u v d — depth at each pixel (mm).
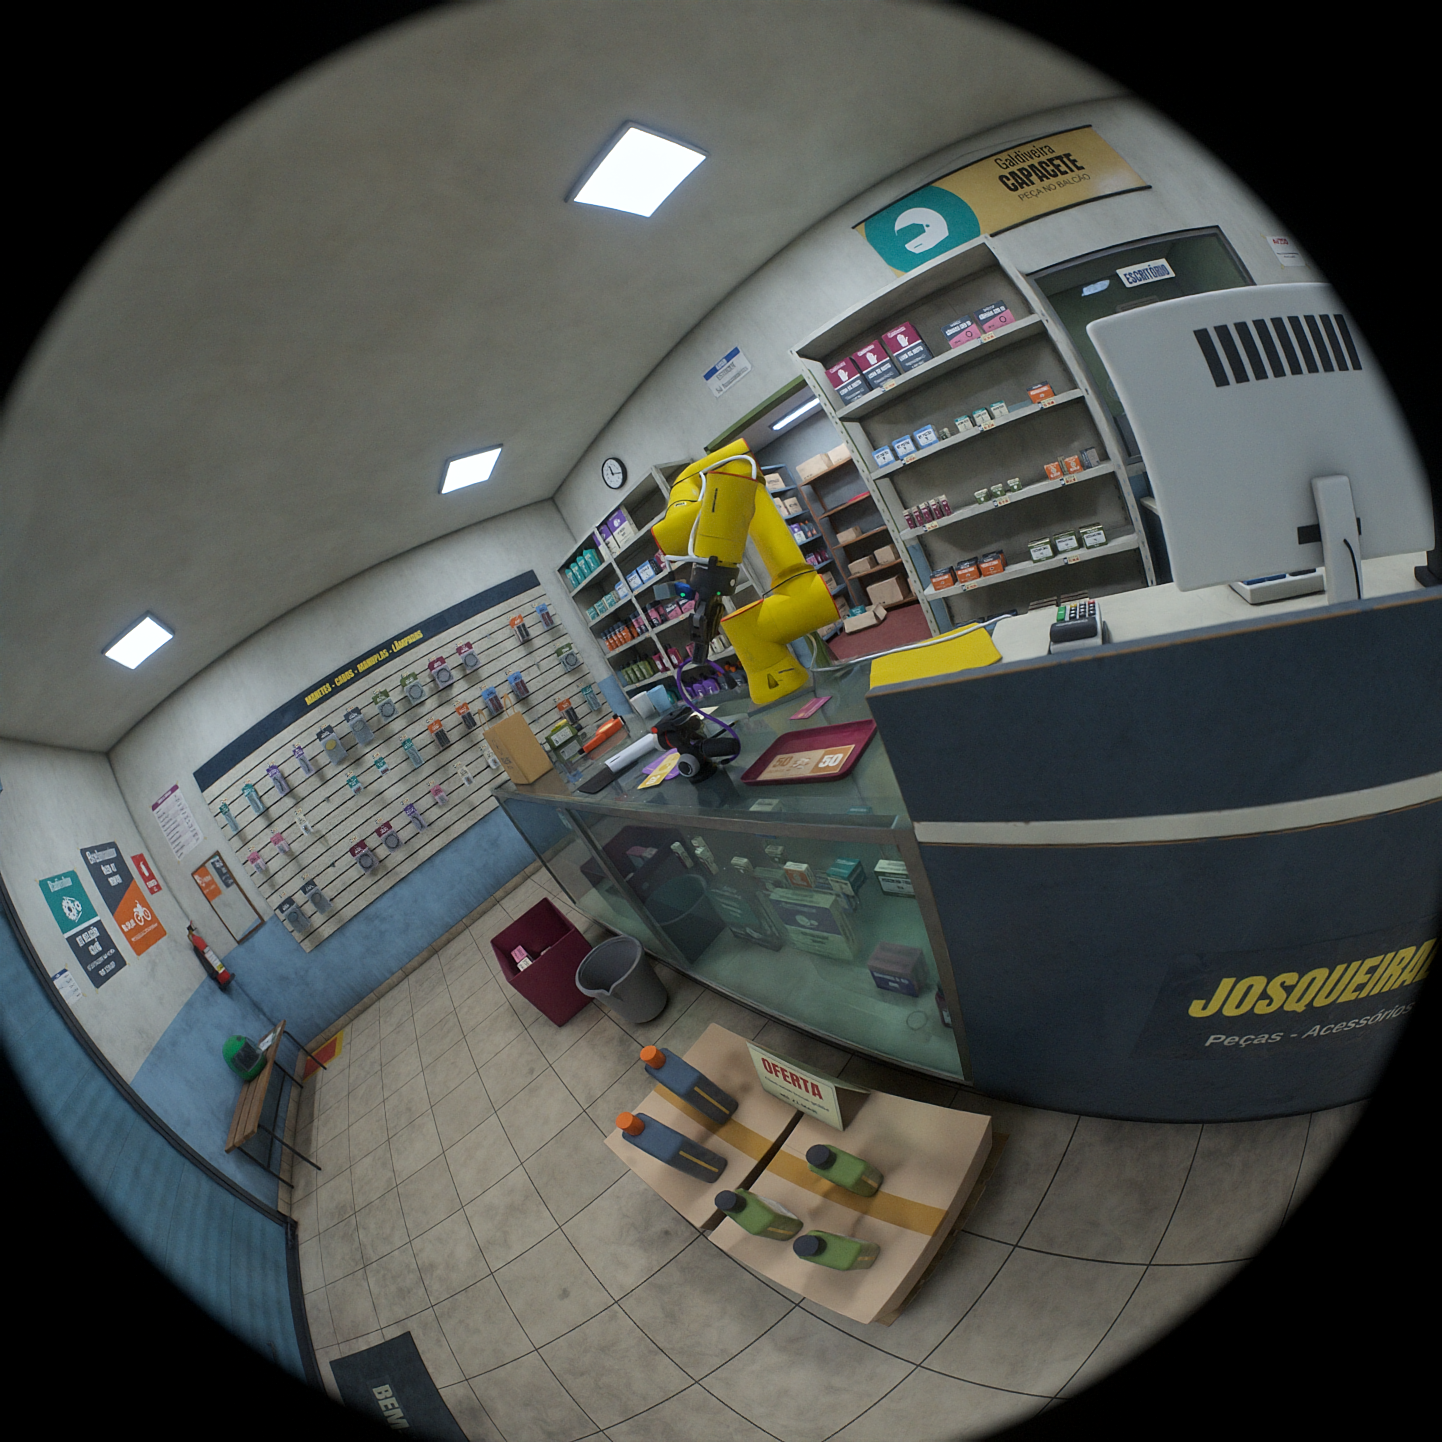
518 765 1606
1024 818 325
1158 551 1070
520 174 525
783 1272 303
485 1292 404
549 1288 449
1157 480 238
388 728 2750
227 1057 955
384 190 332
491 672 3291
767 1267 319
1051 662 253
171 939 1179
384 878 2589
